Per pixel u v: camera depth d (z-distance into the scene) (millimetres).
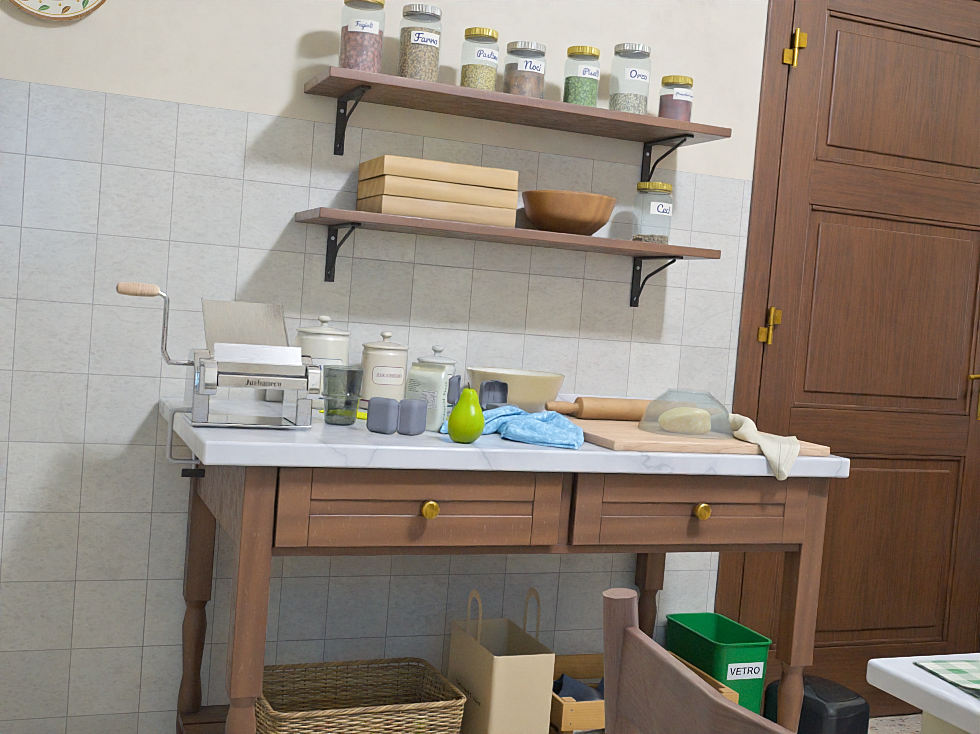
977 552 3399
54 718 2450
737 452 2231
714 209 2972
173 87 2446
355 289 2629
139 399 2467
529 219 2665
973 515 3383
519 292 2783
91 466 2440
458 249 2716
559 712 2316
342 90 2475
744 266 3019
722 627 2999
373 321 2650
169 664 2533
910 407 3280
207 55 2468
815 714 2689
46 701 2441
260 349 2025
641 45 2676
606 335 2881
